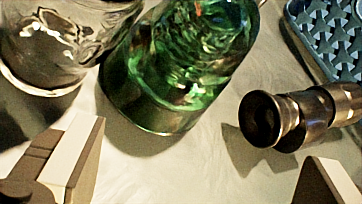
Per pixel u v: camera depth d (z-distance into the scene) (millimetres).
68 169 89
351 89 418
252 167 375
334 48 461
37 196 77
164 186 330
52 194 79
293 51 470
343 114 406
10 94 310
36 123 309
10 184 77
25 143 299
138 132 342
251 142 366
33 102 315
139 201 316
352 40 445
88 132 106
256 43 450
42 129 309
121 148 329
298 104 365
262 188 370
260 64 438
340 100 403
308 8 468
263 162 383
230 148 374
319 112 371
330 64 469
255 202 360
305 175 118
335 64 466
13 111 305
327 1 532
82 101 332
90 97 337
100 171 313
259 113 371
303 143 366
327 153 423
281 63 453
